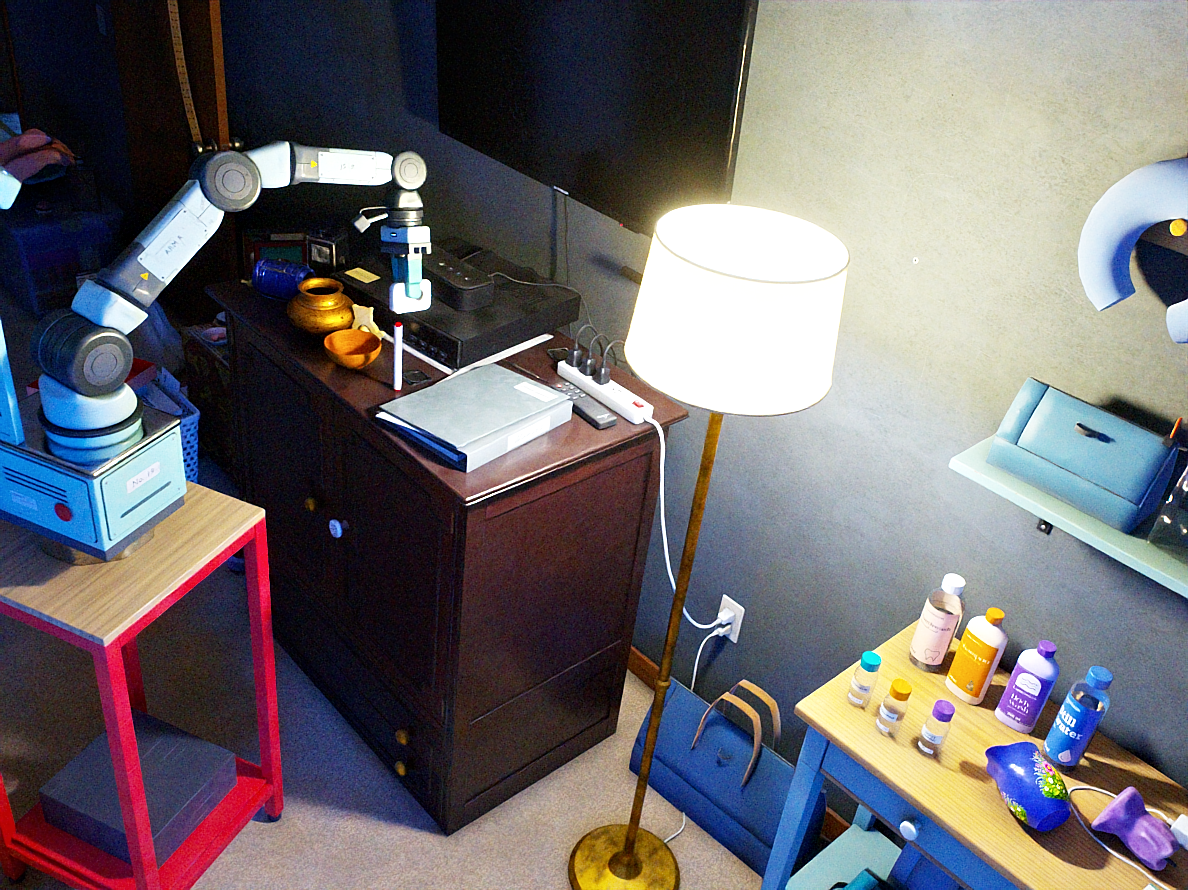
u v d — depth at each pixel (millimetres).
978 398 2024
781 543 2515
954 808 1832
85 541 1825
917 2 1885
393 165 1971
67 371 1700
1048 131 1784
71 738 2686
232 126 3958
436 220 3167
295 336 2431
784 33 2103
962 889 2245
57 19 4937
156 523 1929
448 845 2547
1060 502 1776
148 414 1888
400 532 2283
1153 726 1957
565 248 2775
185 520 2034
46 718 2729
